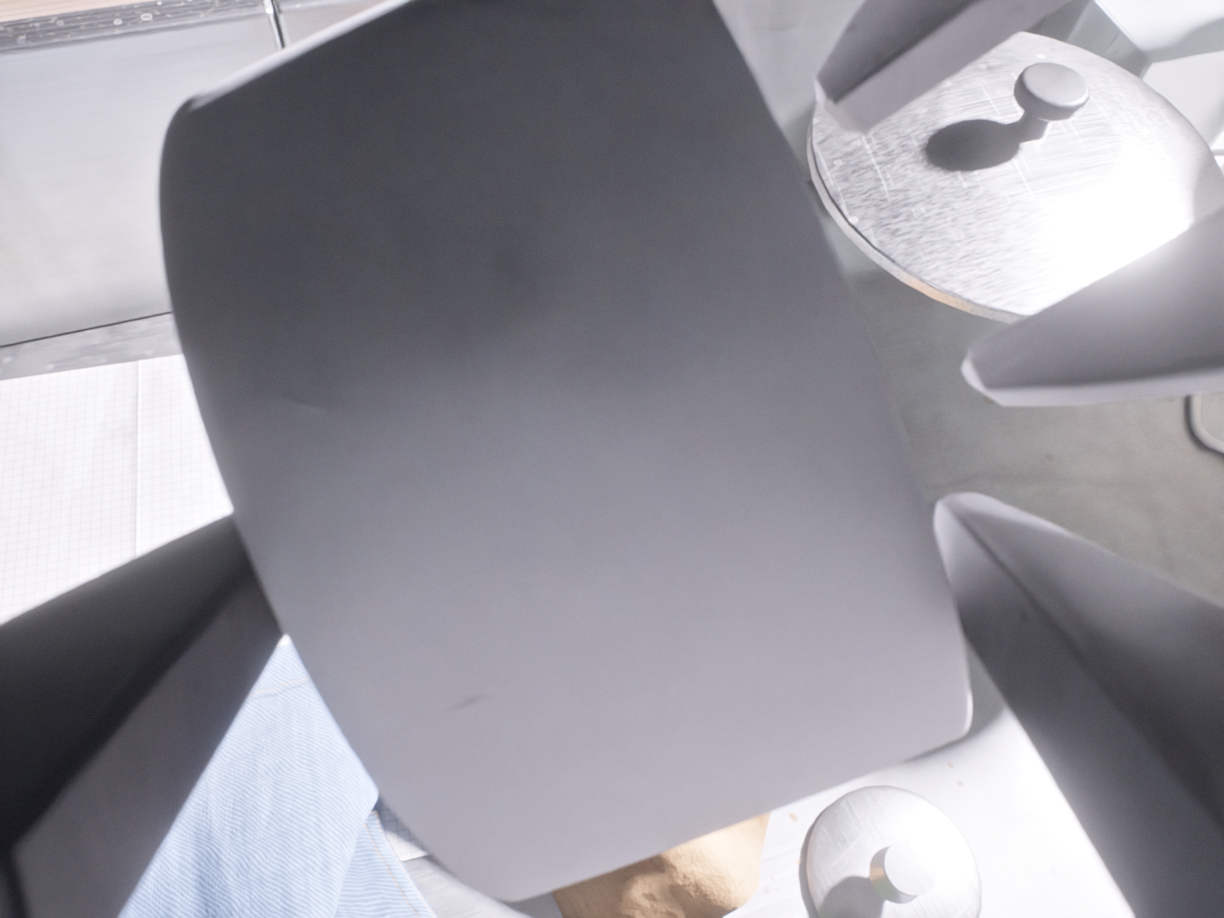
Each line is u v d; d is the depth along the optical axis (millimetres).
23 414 549
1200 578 532
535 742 113
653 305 102
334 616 107
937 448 568
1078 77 416
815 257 102
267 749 447
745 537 105
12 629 97
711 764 121
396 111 114
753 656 111
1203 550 542
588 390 103
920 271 408
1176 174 437
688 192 103
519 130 109
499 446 104
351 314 106
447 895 434
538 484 104
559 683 110
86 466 534
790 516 105
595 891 422
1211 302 109
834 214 429
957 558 124
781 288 102
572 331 103
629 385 103
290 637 107
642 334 102
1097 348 115
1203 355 109
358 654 108
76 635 96
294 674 476
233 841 418
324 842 419
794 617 109
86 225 521
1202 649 92
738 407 102
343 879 419
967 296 403
